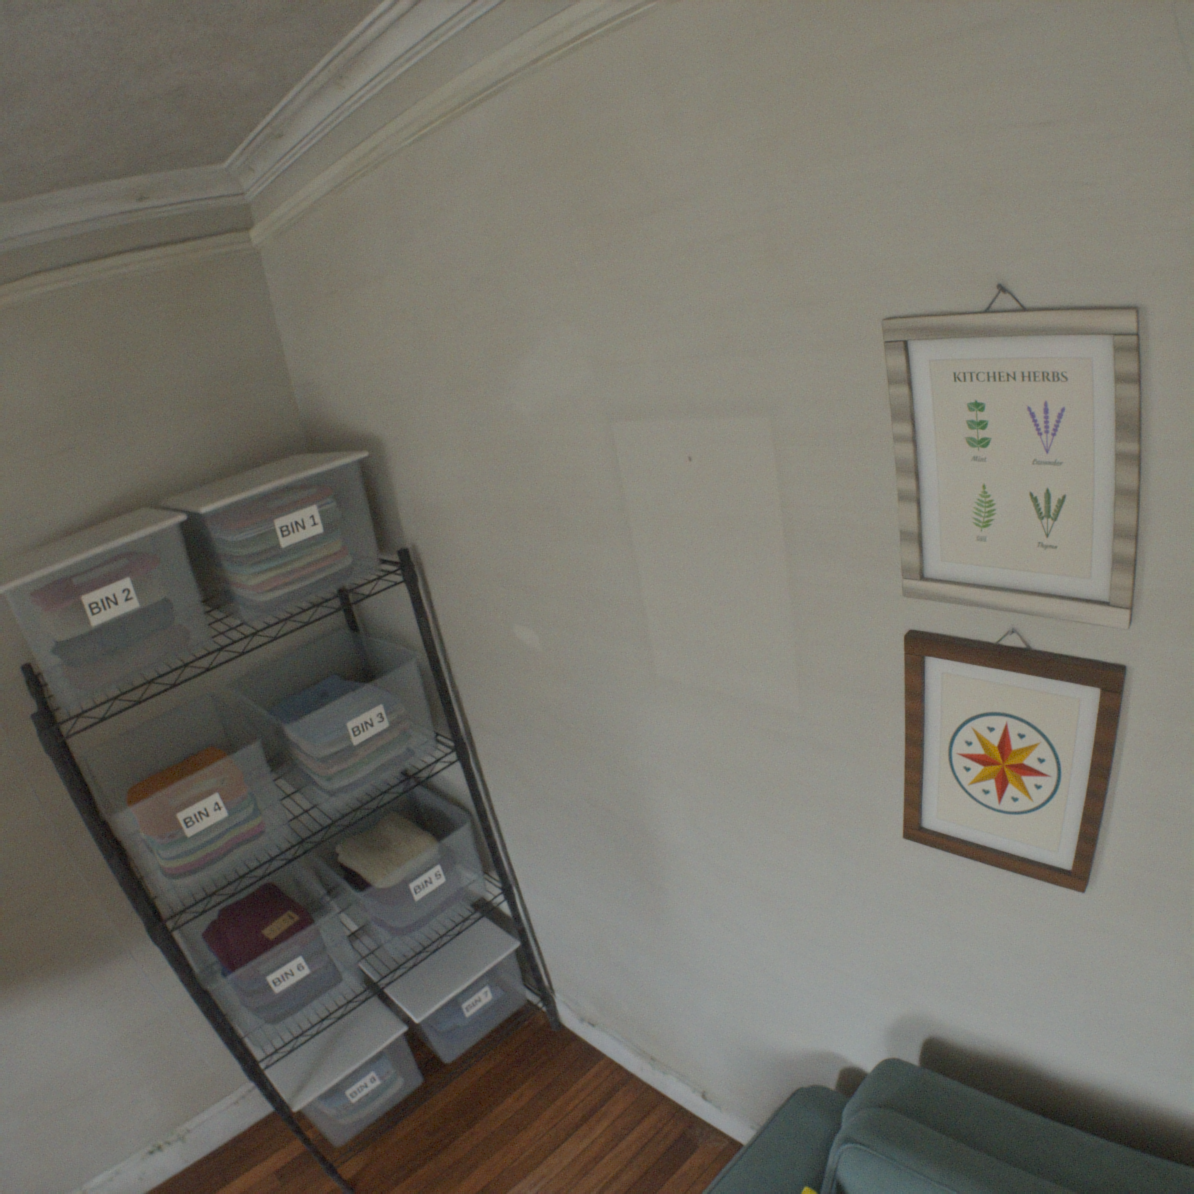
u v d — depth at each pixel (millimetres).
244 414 1632
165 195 1389
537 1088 1840
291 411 1713
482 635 1485
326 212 1323
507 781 1662
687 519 986
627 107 787
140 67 838
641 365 938
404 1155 1673
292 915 1560
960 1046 968
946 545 729
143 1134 1561
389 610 1761
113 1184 1473
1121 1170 671
